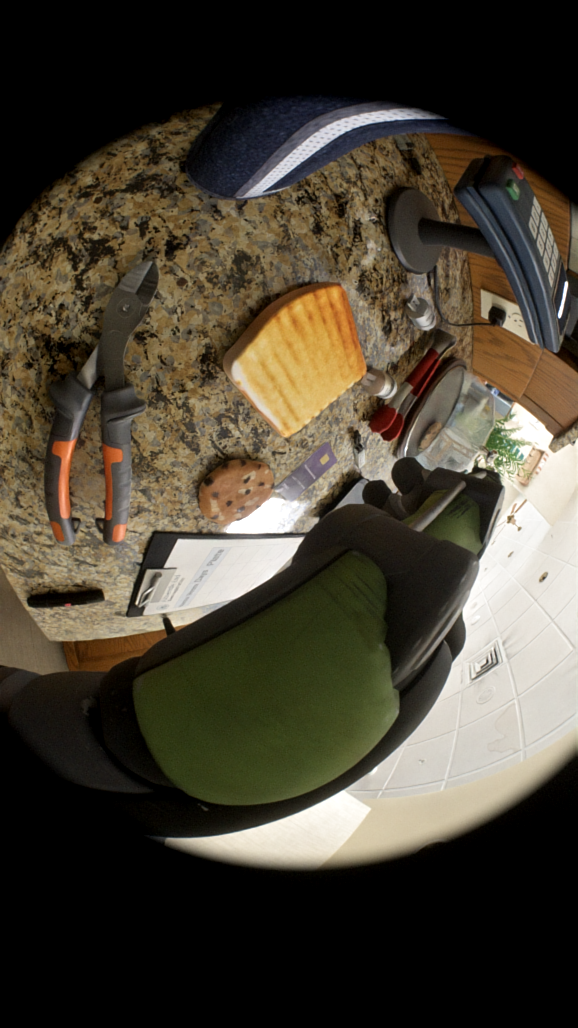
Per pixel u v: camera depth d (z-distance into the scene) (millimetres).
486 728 512
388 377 214
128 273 53
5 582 300
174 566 235
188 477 176
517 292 71
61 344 54
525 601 1548
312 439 245
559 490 1948
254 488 220
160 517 182
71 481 103
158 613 289
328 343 143
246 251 83
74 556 132
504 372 321
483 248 67
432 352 238
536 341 100
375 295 152
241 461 191
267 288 109
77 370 71
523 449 2452
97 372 75
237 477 194
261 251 87
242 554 317
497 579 2773
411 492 81
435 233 87
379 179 53
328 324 132
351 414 257
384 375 204
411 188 56
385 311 172
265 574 438
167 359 106
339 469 330
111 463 102
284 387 150
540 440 2236
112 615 219
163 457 149
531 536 2553
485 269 146
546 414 294
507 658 1084
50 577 116
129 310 66
